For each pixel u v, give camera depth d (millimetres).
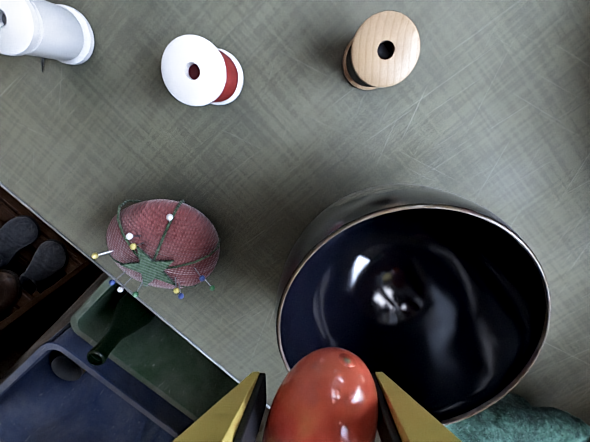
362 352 188
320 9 166
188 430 66
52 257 1131
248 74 178
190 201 205
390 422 73
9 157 202
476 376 156
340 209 129
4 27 137
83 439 766
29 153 200
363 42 132
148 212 171
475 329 168
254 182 199
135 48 176
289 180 197
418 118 181
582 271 208
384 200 119
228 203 205
